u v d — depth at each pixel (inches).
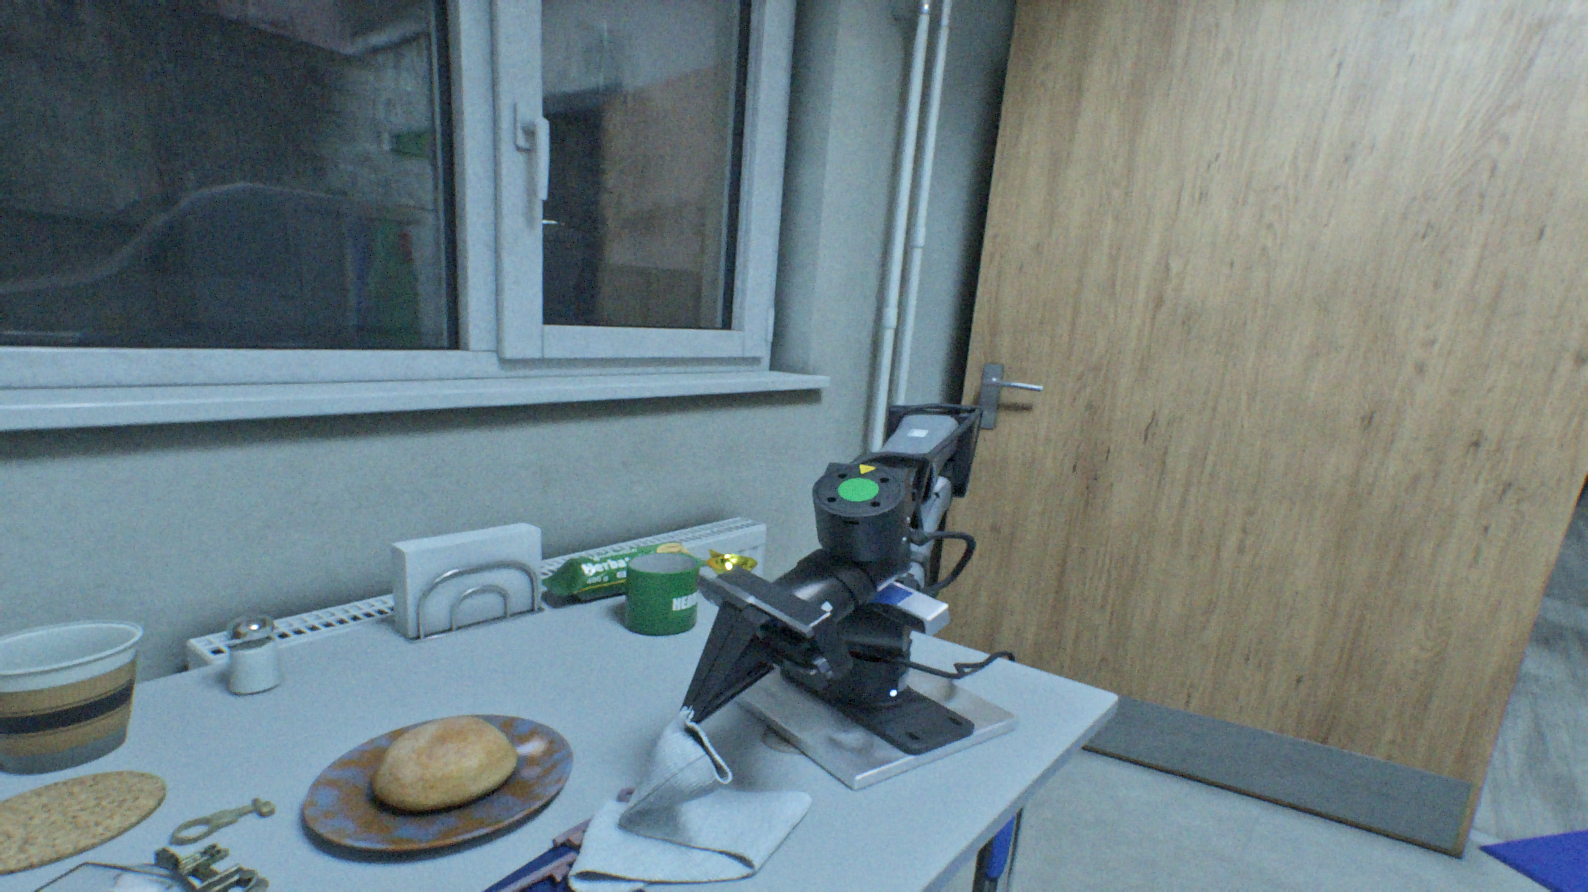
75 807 21.70
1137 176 61.50
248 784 23.11
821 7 56.10
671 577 34.19
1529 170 51.56
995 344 68.94
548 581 38.31
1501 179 52.20
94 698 23.39
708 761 20.09
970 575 74.02
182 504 32.69
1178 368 62.70
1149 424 64.45
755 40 54.97
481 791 22.03
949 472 32.85
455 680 29.83
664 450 52.15
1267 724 64.67
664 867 20.14
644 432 50.51
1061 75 62.63
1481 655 57.39
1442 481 56.41
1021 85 64.09
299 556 36.50
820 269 59.99
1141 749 69.70
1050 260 65.57
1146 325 63.17
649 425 50.70
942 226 71.46
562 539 47.52
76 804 21.82
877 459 24.57
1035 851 58.00
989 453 71.01
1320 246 57.04
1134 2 59.54
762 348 61.34
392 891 19.26
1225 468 62.50
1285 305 58.65
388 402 36.61
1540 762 75.75
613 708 28.37
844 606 21.90
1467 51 51.92
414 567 32.35
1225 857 58.74
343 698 28.11
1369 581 59.54
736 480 58.17
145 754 24.43
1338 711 62.16
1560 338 52.31
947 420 31.97
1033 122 64.19
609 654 32.79
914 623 24.31
